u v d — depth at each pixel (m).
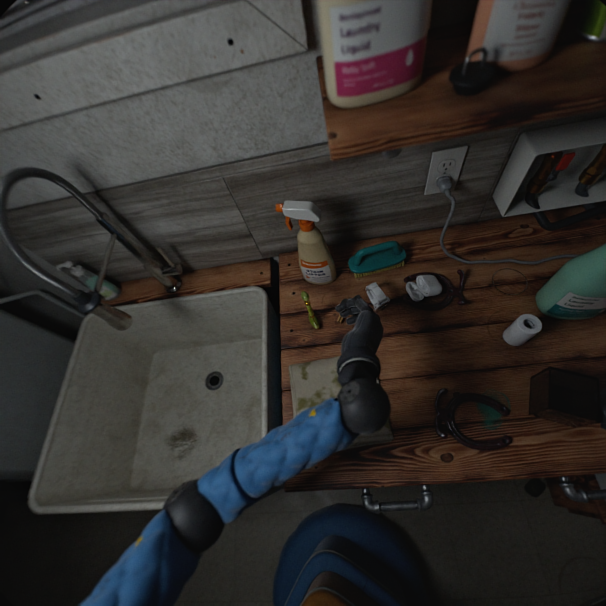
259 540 1.336
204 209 0.740
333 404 0.401
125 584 0.328
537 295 0.694
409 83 0.385
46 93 0.491
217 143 0.606
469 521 1.239
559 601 1.082
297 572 1.118
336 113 0.403
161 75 0.480
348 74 0.365
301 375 0.698
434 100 0.380
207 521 0.413
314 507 1.357
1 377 0.891
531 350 0.656
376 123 0.379
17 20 0.499
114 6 0.445
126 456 1.015
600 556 1.117
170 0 0.418
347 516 1.181
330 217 0.791
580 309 0.624
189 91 0.520
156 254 0.877
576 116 0.588
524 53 0.358
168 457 1.031
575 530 1.167
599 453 0.554
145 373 1.167
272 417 0.756
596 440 0.563
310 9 0.436
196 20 0.424
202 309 0.963
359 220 0.806
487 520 1.230
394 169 0.672
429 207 0.779
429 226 0.842
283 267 0.877
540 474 0.555
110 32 0.444
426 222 0.827
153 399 1.139
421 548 1.226
